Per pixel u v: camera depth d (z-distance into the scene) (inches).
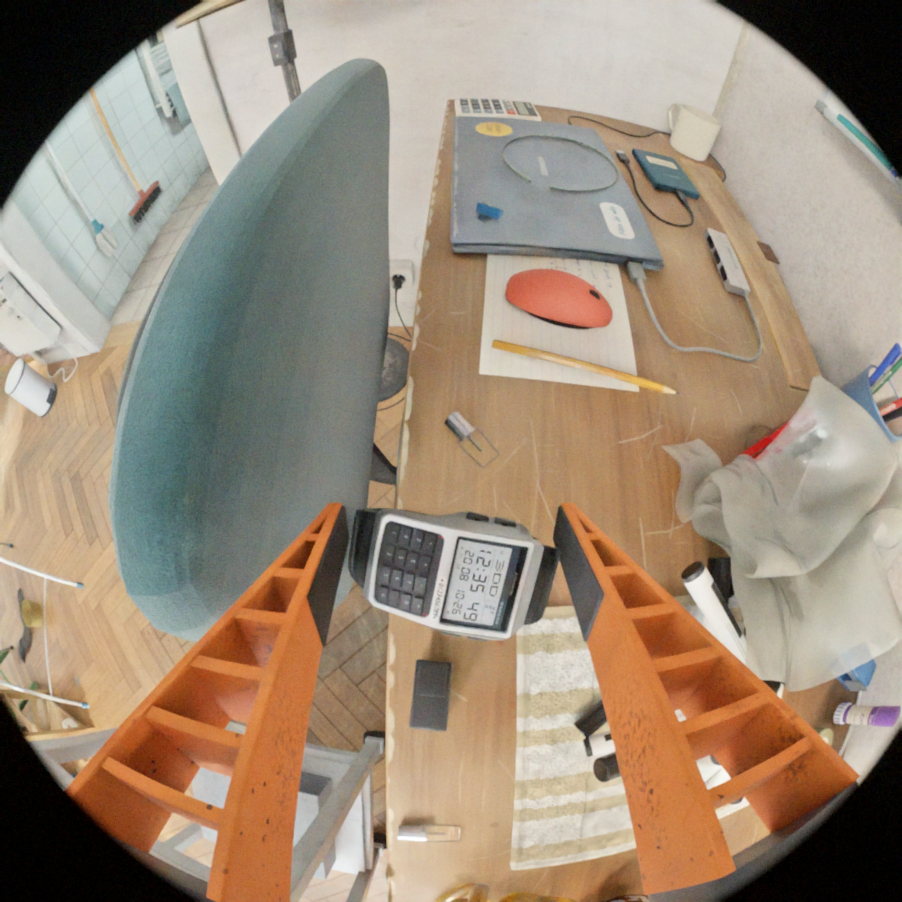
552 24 14.19
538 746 8.86
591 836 7.60
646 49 14.44
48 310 34.72
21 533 36.91
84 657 32.09
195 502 3.43
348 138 6.22
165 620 3.36
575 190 15.13
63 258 34.22
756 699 2.07
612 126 19.94
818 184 11.21
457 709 9.40
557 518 5.03
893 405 8.72
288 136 4.61
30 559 35.69
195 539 3.43
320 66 17.37
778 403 12.68
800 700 8.74
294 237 4.91
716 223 16.44
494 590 4.29
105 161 34.38
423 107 21.92
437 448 11.86
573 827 7.78
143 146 42.36
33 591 33.98
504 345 12.76
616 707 2.89
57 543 37.21
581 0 11.65
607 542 4.20
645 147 19.06
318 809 19.98
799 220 13.94
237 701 2.59
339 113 5.62
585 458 11.81
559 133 17.46
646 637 3.28
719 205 17.19
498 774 8.69
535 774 8.54
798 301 15.86
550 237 13.93
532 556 4.24
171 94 38.82
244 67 15.67
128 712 30.47
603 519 11.20
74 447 42.38
